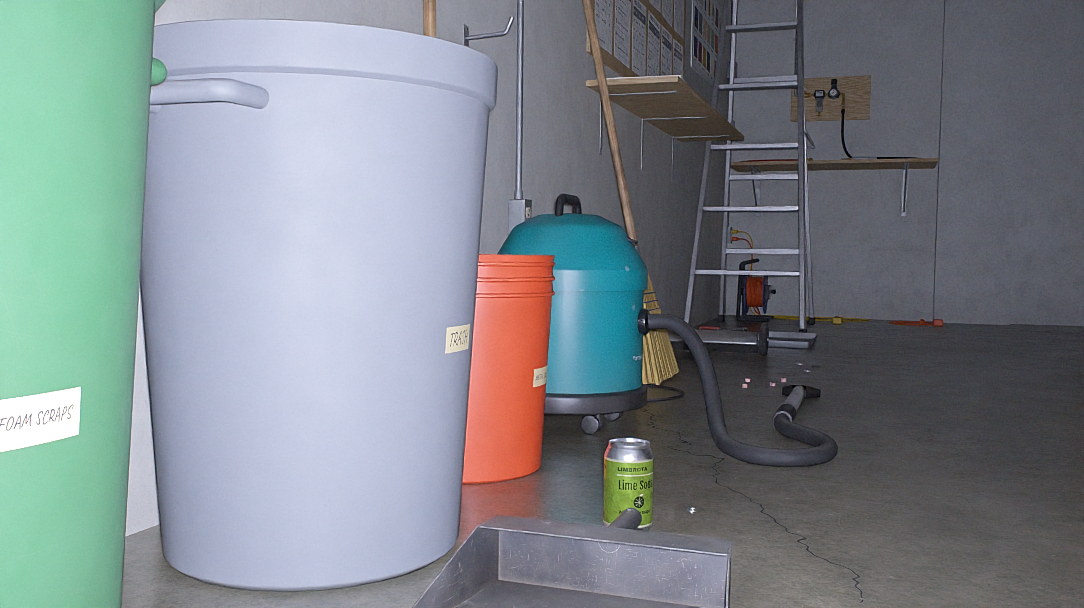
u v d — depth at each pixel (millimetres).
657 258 4149
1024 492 1525
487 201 2334
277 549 1025
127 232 642
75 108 569
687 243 4788
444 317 1092
